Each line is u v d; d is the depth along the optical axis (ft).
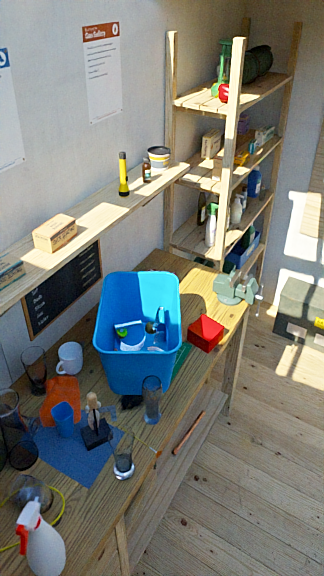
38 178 4.258
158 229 7.085
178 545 6.168
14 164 3.918
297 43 7.271
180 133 6.760
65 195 4.714
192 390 4.778
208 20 6.458
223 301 5.980
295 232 9.368
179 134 6.740
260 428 7.800
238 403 8.257
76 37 4.121
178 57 5.991
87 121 4.664
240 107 5.690
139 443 4.235
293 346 9.508
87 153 4.835
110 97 4.893
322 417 7.988
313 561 5.978
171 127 6.159
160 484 6.297
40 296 4.801
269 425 7.853
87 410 3.953
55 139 4.305
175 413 4.528
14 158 3.896
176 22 5.669
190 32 6.079
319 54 7.359
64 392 4.693
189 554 6.067
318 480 6.978
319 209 8.732
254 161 7.163
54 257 4.014
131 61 5.040
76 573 3.282
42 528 2.895
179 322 4.535
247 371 8.916
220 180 6.433
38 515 2.848
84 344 5.343
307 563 5.958
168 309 5.454
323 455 7.346
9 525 3.568
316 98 7.755
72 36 4.069
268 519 6.470
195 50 6.377
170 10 5.445
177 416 4.498
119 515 3.710
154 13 5.153
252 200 8.670
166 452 6.727
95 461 4.066
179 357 5.167
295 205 9.054
